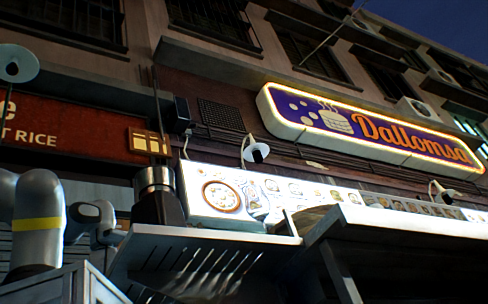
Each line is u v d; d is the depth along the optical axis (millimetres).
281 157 4960
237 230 3805
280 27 8100
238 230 3811
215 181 3905
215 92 5276
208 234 1105
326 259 1198
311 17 8812
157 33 5634
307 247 1245
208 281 1257
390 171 5973
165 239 1102
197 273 1258
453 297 1535
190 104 4833
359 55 9073
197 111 4802
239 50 6391
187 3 6423
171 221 1217
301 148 5237
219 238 1113
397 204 5192
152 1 6226
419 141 6671
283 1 8393
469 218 5856
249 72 5531
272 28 7814
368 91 7894
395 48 9973
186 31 5957
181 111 4145
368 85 8121
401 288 1430
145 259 1149
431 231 1295
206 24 6977
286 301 1307
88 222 1427
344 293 1118
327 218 1192
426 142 6781
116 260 1083
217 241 1170
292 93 5727
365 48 8972
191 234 1078
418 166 6385
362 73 8444
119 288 1229
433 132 7210
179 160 3869
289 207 4155
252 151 4244
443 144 7079
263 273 1381
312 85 6059
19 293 715
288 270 1319
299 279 1356
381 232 1278
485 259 1579
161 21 5925
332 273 1168
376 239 1305
